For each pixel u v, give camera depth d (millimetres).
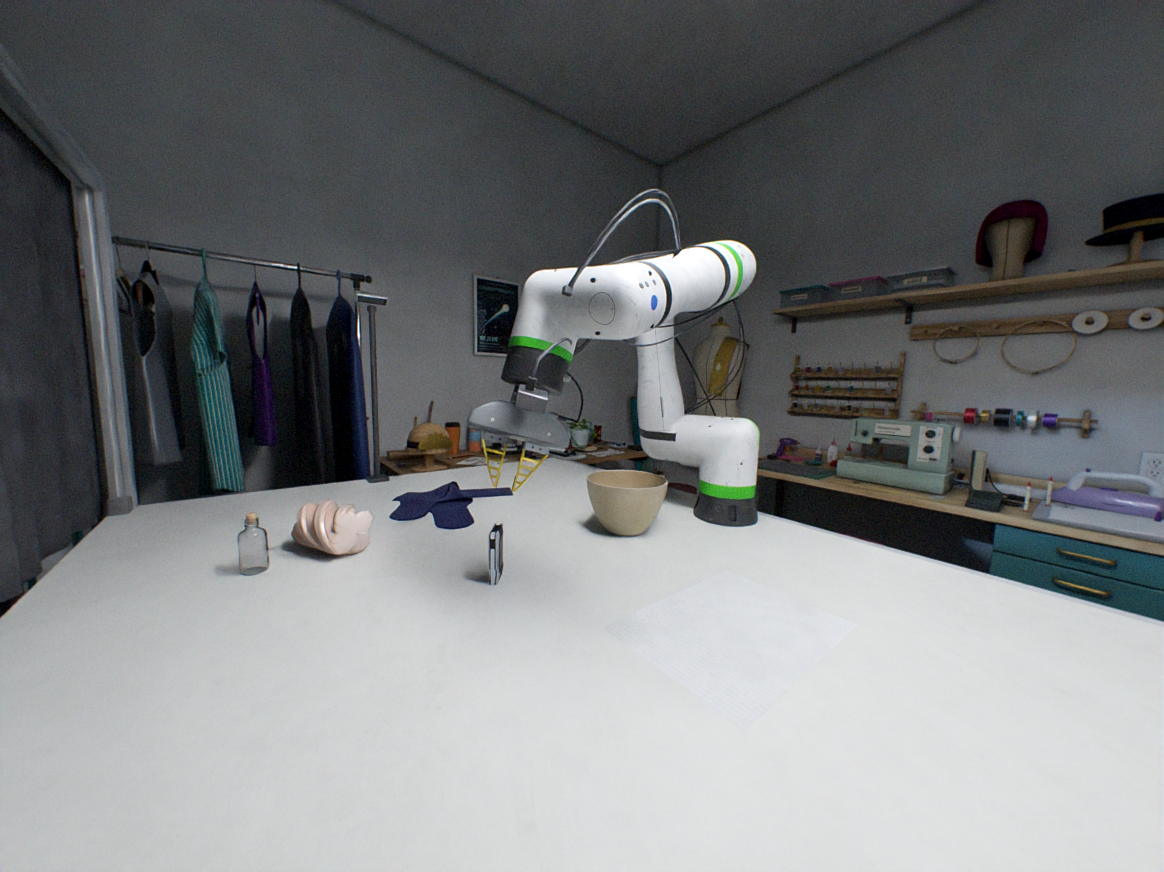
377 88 2032
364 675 464
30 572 661
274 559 751
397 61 2074
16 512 639
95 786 333
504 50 2155
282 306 1888
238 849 291
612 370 3180
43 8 1406
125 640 515
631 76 2318
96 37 1482
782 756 374
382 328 2154
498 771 354
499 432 644
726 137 2817
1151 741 399
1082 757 380
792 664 498
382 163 2078
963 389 1940
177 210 1650
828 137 2330
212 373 1346
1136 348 1554
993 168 1825
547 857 291
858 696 449
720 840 304
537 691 446
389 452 2082
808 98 2401
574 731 396
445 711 416
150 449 1277
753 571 745
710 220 2947
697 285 694
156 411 1273
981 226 1724
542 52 2163
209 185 1700
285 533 875
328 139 1931
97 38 1483
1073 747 390
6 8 1361
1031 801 338
